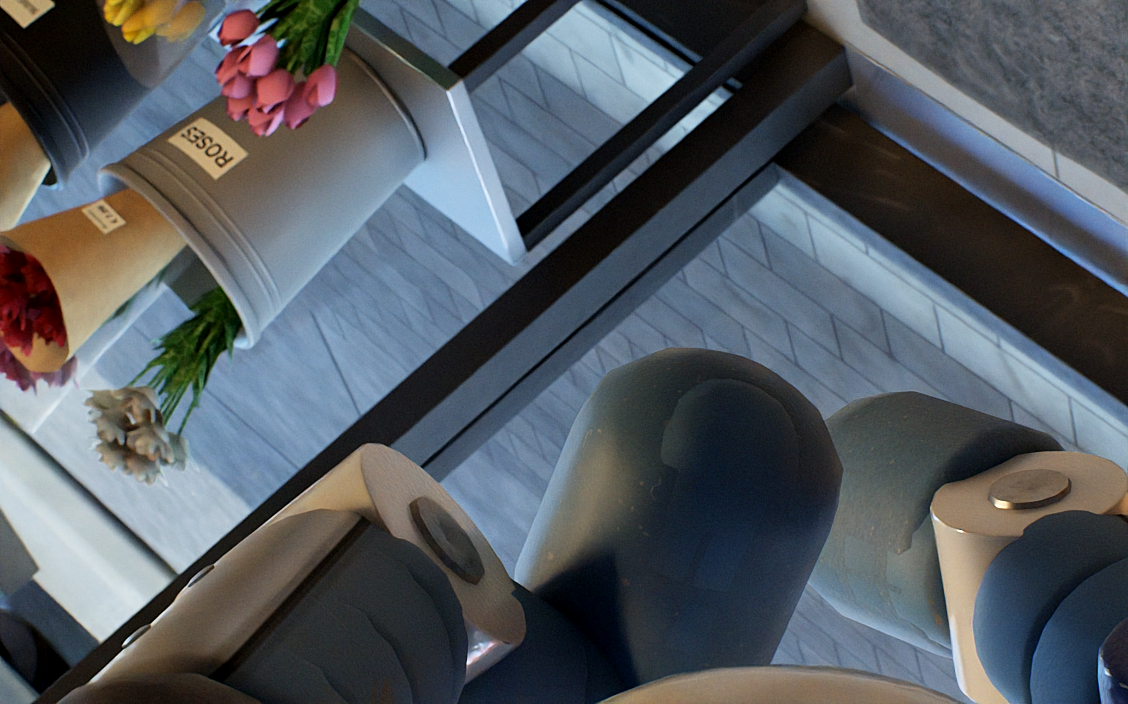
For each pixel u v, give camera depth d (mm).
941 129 3207
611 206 3199
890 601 267
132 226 2972
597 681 233
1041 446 267
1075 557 244
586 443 235
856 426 273
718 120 3234
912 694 161
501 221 3103
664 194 3194
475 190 3080
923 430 269
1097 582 240
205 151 3011
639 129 3190
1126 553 243
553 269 3169
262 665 183
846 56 3262
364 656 193
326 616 195
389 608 202
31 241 2931
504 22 2976
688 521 230
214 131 3026
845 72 3276
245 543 212
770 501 231
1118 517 252
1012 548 251
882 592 267
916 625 265
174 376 3054
